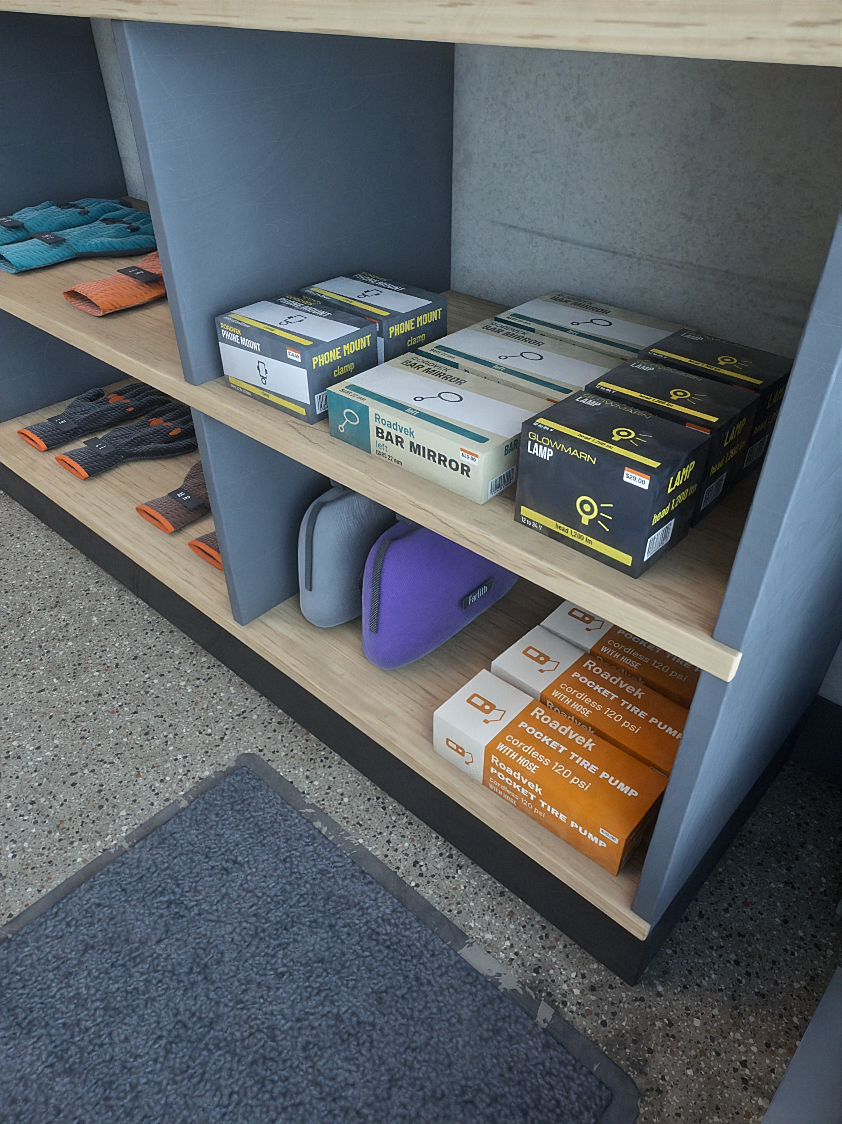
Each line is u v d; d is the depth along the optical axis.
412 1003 0.651
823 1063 0.619
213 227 0.633
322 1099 0.597
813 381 0.327
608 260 0.735
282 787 0.829
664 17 0.299
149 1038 0.632
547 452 0.468
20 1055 0.624
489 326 0.681
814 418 0.334
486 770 0.672
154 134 0.569
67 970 0.675
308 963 0.678
